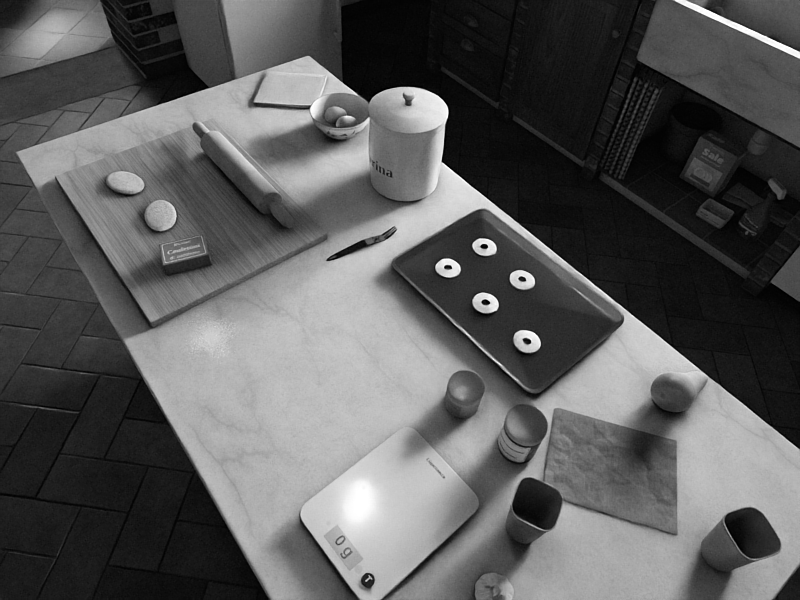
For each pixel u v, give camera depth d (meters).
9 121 2.872
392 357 1.026
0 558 1.608
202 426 0.926
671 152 2.707
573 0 2.378
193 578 1.601
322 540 0.806
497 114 3.071
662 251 2.499
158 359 1.001
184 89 3.121
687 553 0.835
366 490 0.854
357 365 1.012
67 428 1.861
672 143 2.677
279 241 1.169
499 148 2.913
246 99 1.514
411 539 0.813
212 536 1.672
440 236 1.210
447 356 1.032
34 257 2.315
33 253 2.328
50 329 2.100
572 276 1.144
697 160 2.560
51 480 1.753
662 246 2.518
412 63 3.400
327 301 1.099
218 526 1.693
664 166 2.717
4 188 2.564
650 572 0.816
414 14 3.797
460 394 0.916
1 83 3.080
